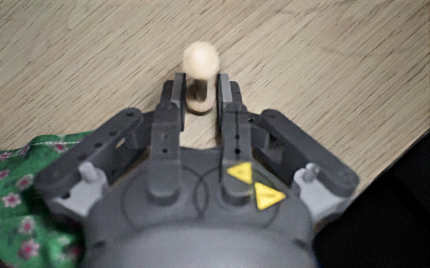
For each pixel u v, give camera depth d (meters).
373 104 0.204
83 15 0.196
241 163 0.103
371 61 0.205
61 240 0.148
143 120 0.141
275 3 0.202
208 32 0.200
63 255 0.148
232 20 0.201
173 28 0.199
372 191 1.123
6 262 0.134
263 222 0.093
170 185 0.093
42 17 0.195
